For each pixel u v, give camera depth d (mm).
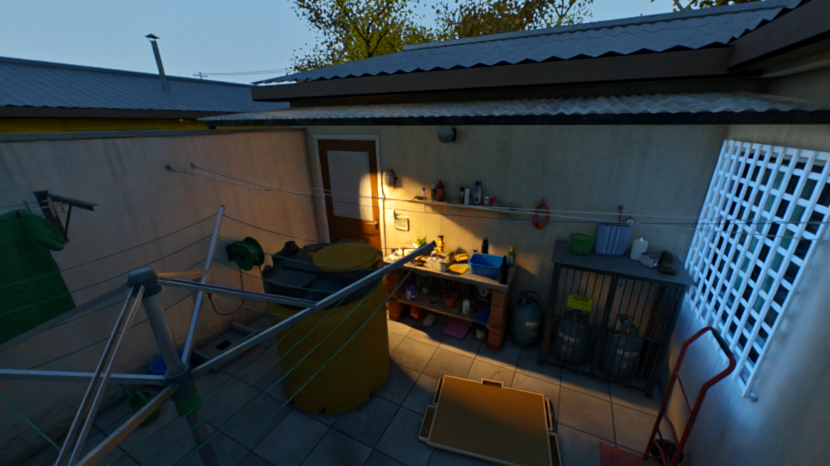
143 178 2571
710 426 1862
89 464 682
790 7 1428
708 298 2258
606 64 2223
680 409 2279
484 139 3054
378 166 3674
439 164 3344
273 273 2403
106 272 2447
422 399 2643
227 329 3443
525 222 3138
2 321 1577
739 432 1595
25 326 1657
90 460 686
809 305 1289
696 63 2021
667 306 2818
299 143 3963
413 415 2499
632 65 2163
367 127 3586
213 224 3139
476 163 3165
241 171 3323
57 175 2139
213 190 3091
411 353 3171
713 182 2243
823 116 1302
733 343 1688
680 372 2376
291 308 2221
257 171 3492
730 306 2177
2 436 2087
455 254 3534
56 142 2113
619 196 2707
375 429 2387
